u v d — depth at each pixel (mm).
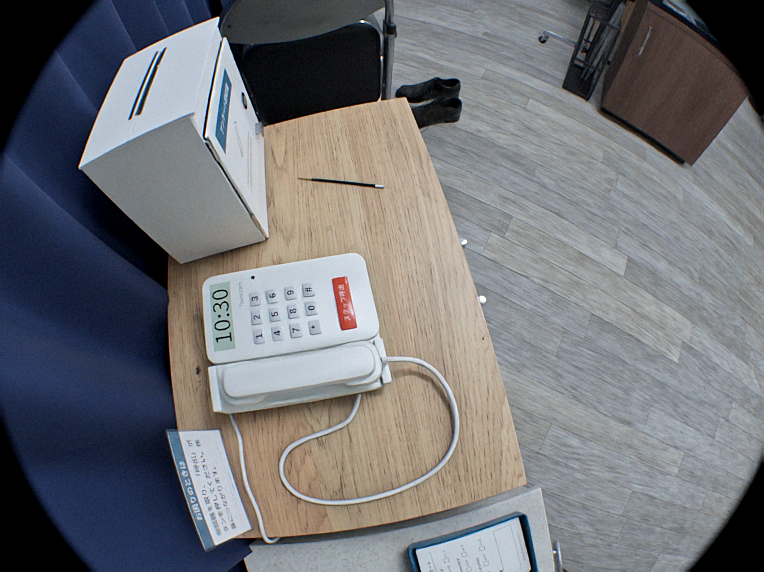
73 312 306
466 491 381
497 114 1518
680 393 1064
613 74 1339
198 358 440
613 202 1354
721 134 1594
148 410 355
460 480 386
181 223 399
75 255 276
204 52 297
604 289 1221
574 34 1854
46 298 259
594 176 1400
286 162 543
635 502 936
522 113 1524
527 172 1400
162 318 465
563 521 944
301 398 382
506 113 1522
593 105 1572
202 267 485
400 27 1800
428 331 449
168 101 270
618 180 1396
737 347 1104
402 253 485
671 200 1367
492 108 1532
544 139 1468
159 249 537
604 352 1141
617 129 1515
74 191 327
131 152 270
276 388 354
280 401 377
